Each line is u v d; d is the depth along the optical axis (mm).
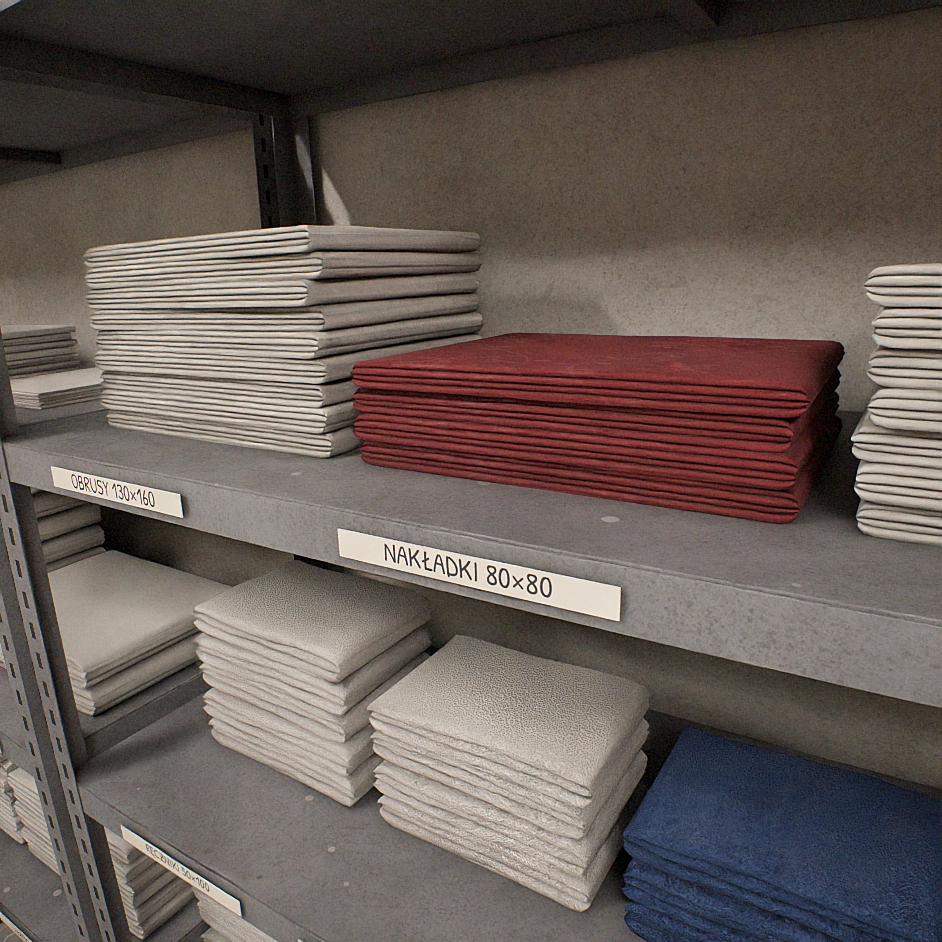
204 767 873
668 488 463
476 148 926
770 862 558
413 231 685
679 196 808
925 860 547
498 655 810
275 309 620
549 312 928
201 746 913
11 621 833
